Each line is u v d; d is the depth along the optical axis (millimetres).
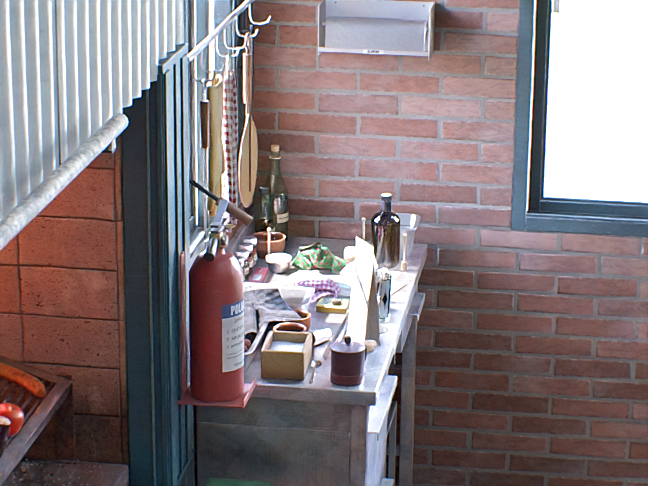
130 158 4358
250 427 4956
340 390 4798
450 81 5798
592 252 5892
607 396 6024
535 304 5970
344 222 5988
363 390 4792
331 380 4840
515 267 5947
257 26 5840
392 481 5448
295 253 5830
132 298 4461
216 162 4906
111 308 4478
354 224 5983
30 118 3397
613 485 6114
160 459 4576
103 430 4578
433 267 5988
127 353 4506
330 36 5711
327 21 5709
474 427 6127
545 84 5810
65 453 4598
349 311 5127
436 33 5762
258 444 4967
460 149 5859
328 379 4860
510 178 5862
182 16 4487
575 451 6098
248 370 4914
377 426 5028
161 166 4348
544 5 5731
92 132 3815
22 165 3348
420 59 5793
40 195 3235
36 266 4478
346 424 4911
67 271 4467
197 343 4585
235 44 5673
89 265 4454
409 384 6023
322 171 5947
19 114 3319
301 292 5300
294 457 4962
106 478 4519
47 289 4489
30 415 4597
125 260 4435
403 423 6066
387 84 5833
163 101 4307
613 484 6113
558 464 6121
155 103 4309
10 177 3276
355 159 5920
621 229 5853
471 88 5795
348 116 5882
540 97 5818
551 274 5935
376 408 5143
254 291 5215
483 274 5968
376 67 5822
